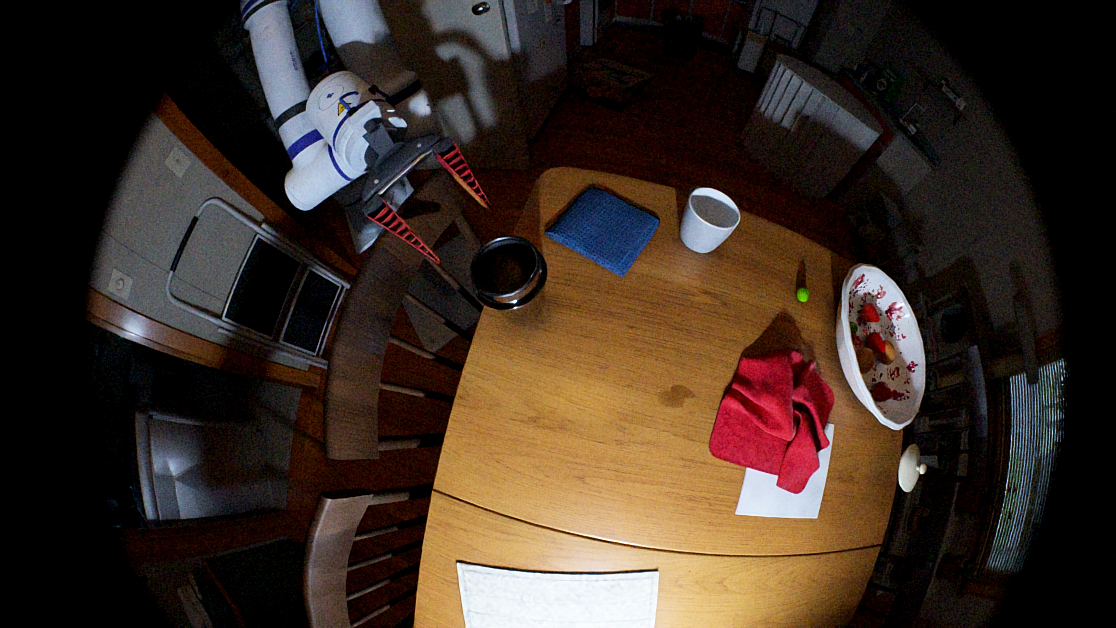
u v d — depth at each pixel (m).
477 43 0.640
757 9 0.944
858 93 0.769
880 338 0.349
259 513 0.868
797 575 0.319
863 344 0.391
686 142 1.465
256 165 1.170
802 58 1.234
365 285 0.307
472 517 0.362
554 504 0.365
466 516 0.362
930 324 0.636
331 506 0.249
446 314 1.218
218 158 0.283
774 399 0.353
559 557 0.348
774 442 0.367
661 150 1.441
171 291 0.282
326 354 1.204
